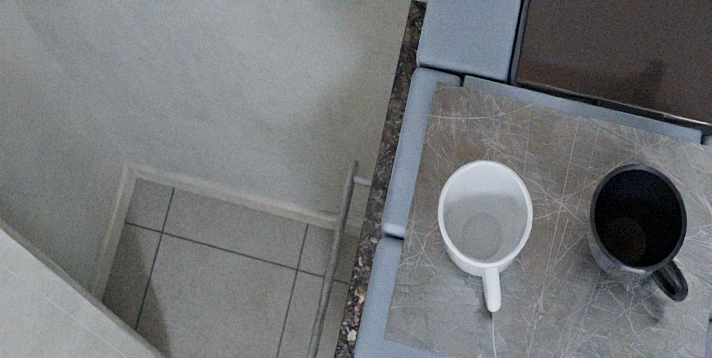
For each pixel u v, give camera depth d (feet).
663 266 2.087
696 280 2.249
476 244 2.291
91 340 4.914
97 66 5.333
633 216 2.277
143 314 6.566
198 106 5.438
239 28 4.433
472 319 2.263
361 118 4.947
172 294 6.590
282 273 6.574
